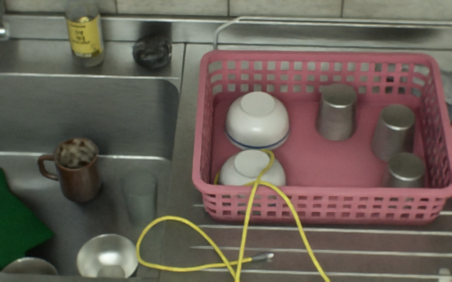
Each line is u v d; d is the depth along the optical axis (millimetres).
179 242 1407
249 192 1345
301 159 1516
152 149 1777
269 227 1422
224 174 1440
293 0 1651
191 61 1684
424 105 1553
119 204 1714
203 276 1364
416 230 1415
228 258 1386
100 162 1785
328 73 1566
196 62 1682
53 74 1663
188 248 1399
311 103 1603
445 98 1582
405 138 1477
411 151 1512
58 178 1699
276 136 1517
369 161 1512
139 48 1662
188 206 1454
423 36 1681
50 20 1694
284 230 1421
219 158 1518
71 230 1674
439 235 1412
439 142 1543
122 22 1690
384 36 1685
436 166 1445
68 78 1666
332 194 1343
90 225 1681
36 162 1786
